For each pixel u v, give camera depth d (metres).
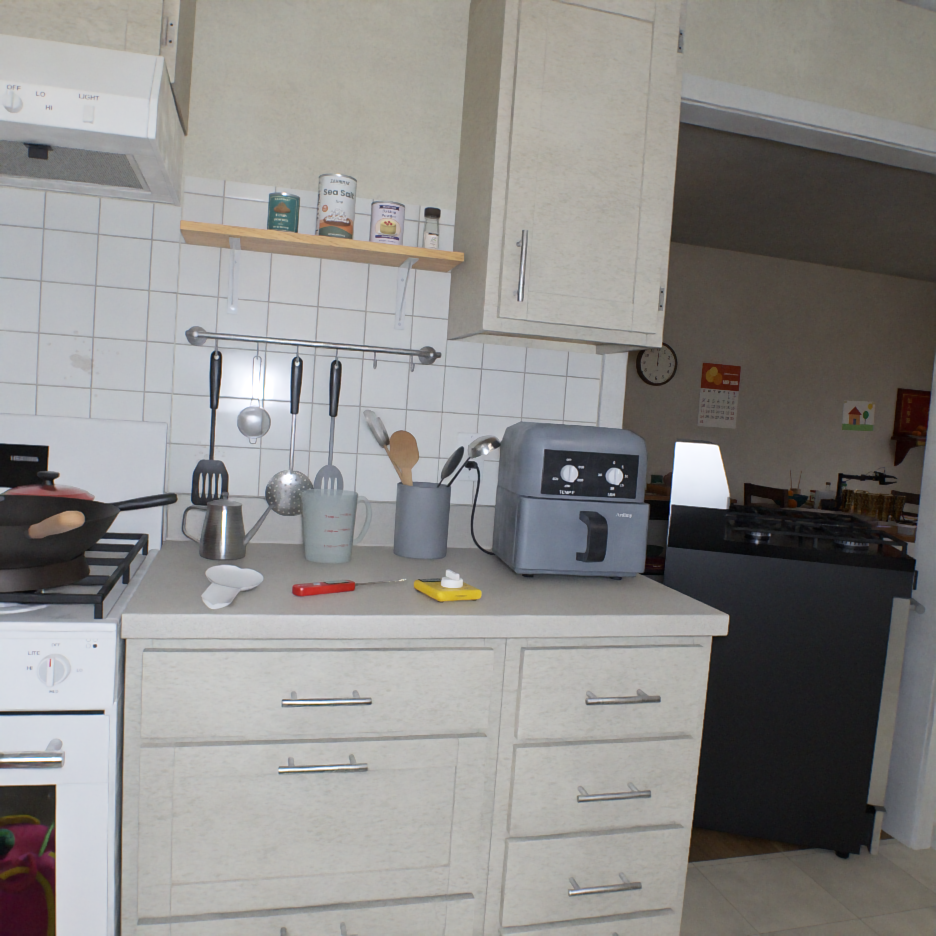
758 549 2.321
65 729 1.096
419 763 1.304
